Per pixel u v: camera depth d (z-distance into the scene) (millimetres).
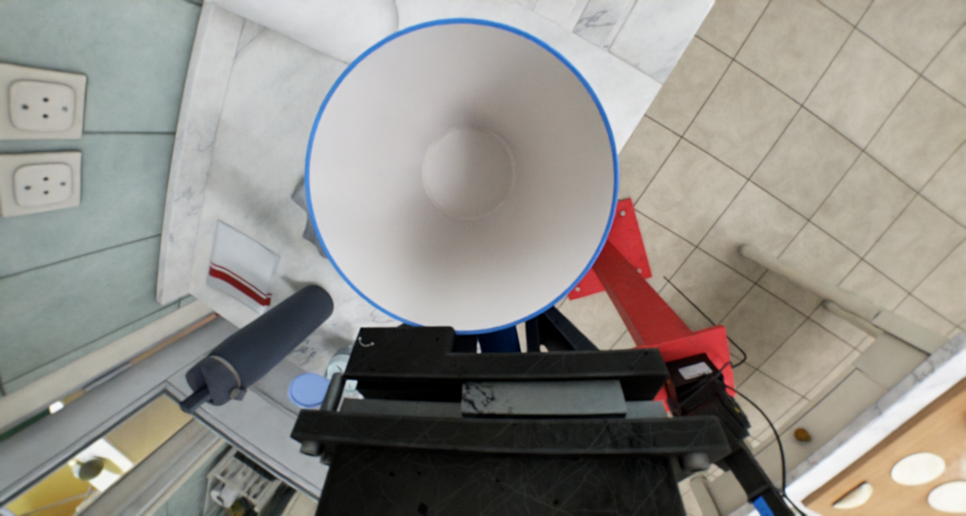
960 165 956
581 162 99
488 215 192
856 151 1027
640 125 1165
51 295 380
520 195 170
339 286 541
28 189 297
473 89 122
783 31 981
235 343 373
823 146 1049
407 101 116
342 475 69
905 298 1116
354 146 105
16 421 401
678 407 503
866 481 569
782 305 1234
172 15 364
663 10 346
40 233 337
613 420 65
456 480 65
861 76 960
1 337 336
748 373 1343
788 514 300
